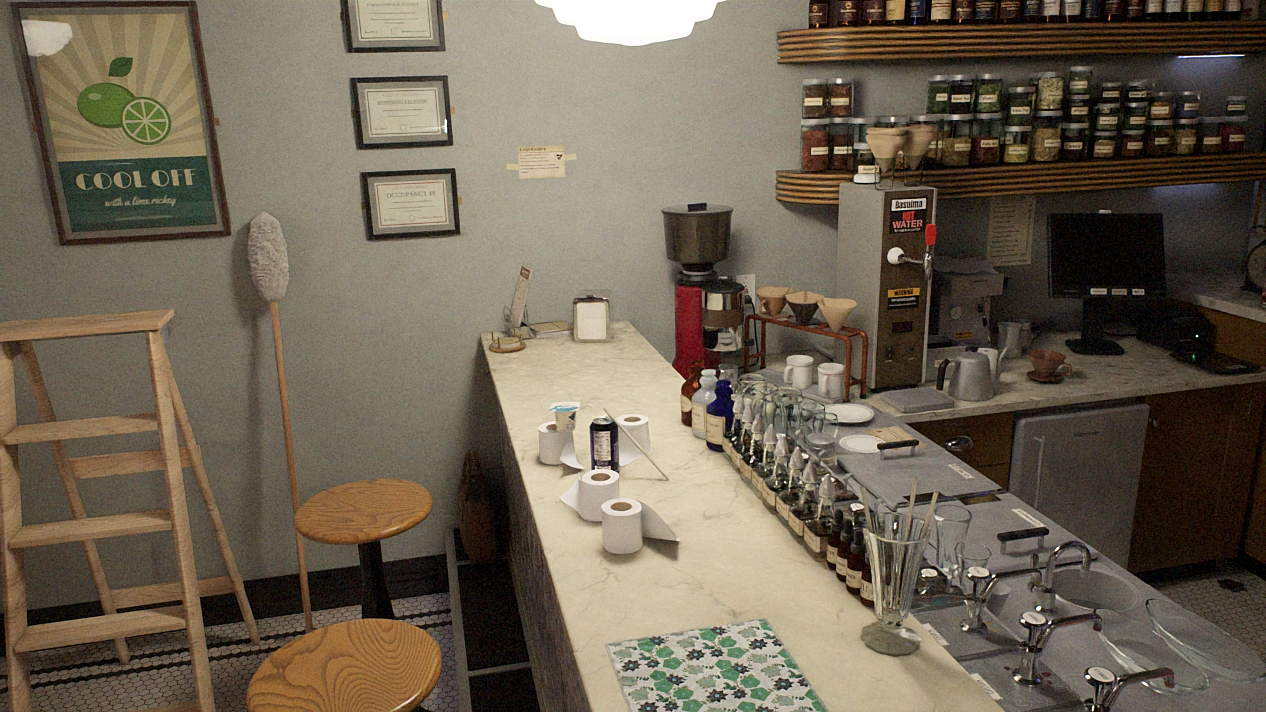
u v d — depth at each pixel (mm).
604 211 3014
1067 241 3145
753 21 2959
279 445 2975
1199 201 3545
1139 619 1589
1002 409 2723
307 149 2753
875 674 1224
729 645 1295
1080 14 3040
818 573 1480
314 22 2664
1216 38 3092
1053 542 1818
